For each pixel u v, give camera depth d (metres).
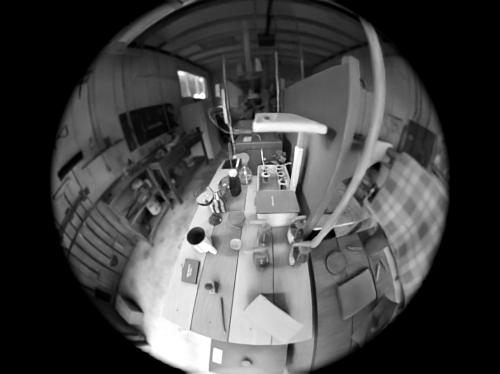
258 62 0.616
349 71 0.110
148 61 0.837
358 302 0.138
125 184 0.884
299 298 0.237
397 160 0.096
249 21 0.745
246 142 0.680
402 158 0.085
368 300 0.117
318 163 0.361
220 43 1.458
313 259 0.359
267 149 0.690
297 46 1.633
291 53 2.160
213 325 0.168
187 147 2.000
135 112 1.122
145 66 0.851
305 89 0.355
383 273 0.172
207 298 0.253
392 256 0.556
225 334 0.141
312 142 0.394
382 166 0.926
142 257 0.971
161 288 0.710
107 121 0.642
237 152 0.713
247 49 1.130
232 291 0.282
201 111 2.302
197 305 0.225
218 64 3.010
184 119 2.408
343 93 0.162
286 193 0.486
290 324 0.106
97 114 0.417
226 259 0.383
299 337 0.110
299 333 0.124
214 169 2.743
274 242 0.430
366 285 0.177
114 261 0.578
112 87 0.460
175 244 1.228
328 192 0.315
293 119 0.285
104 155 0.727
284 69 3.276
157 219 1.418
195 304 0.227
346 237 0.395
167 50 1.077
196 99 2.249
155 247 1.145
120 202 0.986
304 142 0.477
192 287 0.280
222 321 0.183
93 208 0.503
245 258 0.385
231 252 0.407
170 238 1.294
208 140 2.768
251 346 0.164
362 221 0.430
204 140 2.770
